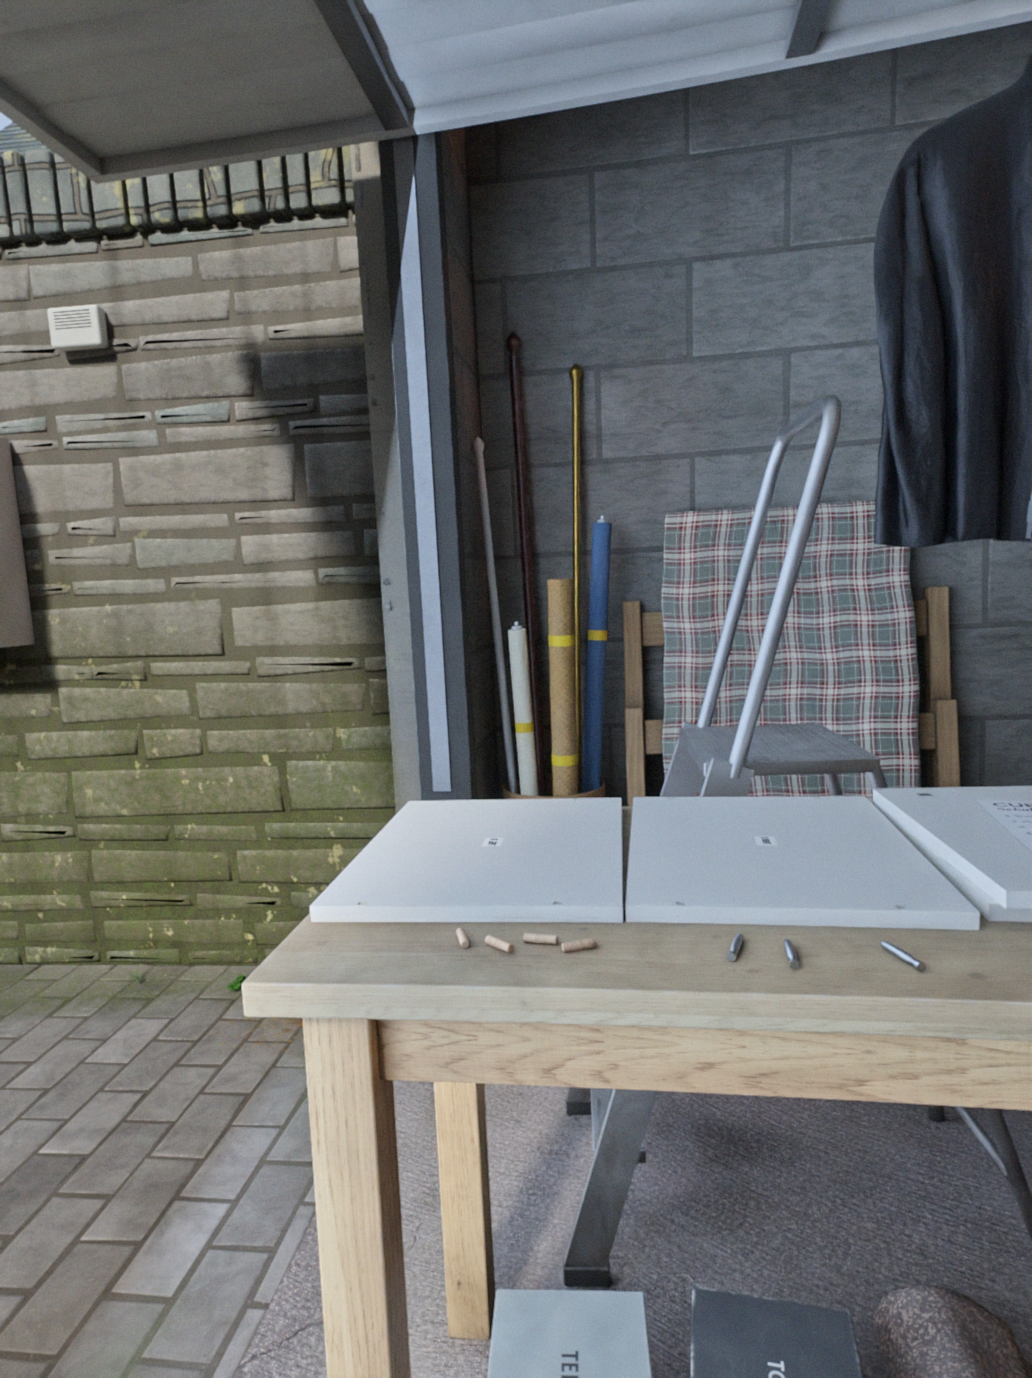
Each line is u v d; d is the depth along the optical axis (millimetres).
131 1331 1299
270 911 2478
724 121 2041
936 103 1978
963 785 2155
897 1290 1193
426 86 1671
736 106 2034
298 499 2312
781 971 692
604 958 730
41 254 2320
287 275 2240
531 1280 1342
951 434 1372
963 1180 1520
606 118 2077
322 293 2228
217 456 2319
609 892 837
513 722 2296
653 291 2110
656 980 686
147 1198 1573
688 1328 1249
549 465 2198
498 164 2125
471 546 2037
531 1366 1071
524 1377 1057
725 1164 1578
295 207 2182
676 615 2106
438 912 825
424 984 699
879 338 1355
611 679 2244
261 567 2350
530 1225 1453
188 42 1487
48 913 2579
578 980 692
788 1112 1719
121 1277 1400
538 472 2203
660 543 2183
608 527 2067
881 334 1351
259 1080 1926
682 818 1079
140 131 1752
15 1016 2291
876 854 913
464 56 1579
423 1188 1553
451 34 1528
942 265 1337
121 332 2322
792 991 659
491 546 2098
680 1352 1212
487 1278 1238
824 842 960
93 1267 1425
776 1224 1433
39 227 2277
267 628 2366
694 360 2118
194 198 2210
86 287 2313
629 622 2168
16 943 2607
